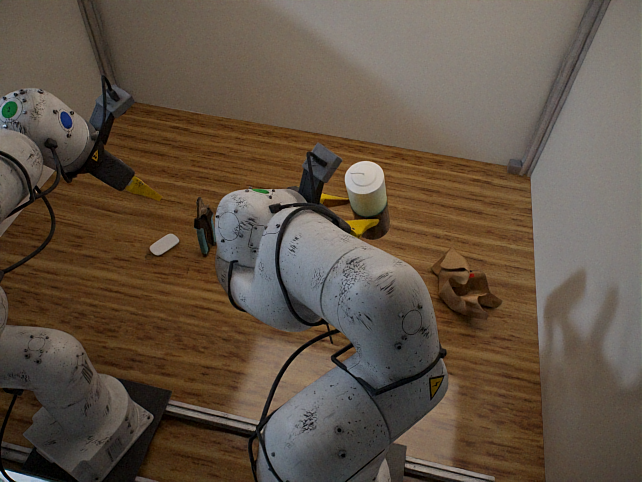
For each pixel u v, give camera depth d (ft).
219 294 3.585
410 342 1.364
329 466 1.339
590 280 2.795
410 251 3.896
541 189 4.067
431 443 2.987
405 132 4.532
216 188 4.245
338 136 4.723
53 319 3.411
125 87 4.840
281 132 4.738
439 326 3.488
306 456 1.329
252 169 4.407
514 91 4.031
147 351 3.289
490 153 4.502
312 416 1.369
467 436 3.021
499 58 3.864
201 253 3.809
